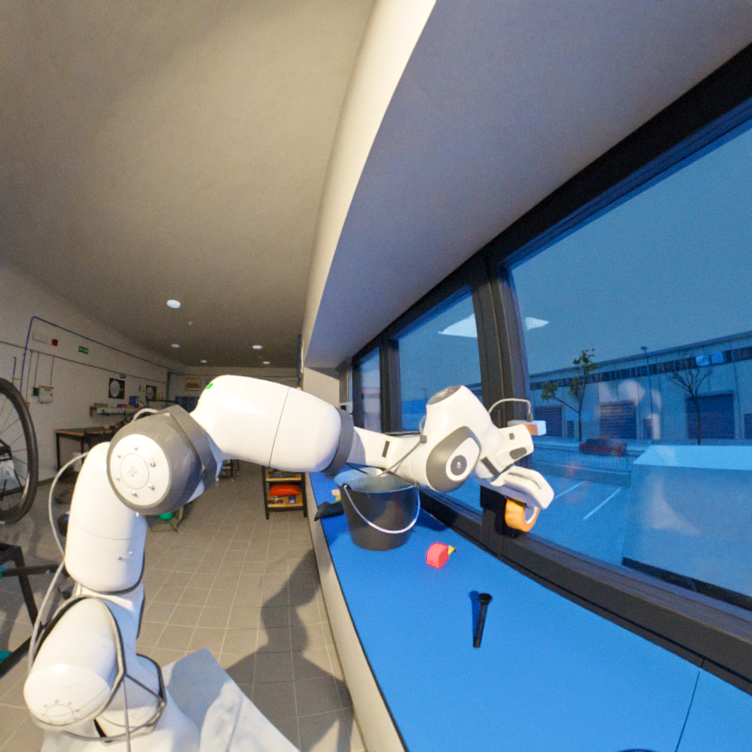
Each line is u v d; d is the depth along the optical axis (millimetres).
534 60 165
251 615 1081
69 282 1962
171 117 852
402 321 1265
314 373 2991
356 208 558
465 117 298
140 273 2371
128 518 186
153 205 1505
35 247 1187
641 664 124
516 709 144
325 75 869
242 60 671
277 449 263
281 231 2271
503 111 270
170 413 205
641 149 200
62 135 550
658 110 148
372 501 701
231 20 445
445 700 188
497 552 557
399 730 145
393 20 243
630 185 260
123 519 179
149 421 183
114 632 118
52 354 2128
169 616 848
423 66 212
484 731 125
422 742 125
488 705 164
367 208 560
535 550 456
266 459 267
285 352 6820
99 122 630
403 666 268
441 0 113
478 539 649
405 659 285
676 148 149
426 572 574
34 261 1332
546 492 344
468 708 166
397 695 207
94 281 2171
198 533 2012
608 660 160
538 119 266
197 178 1415
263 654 789
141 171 1137
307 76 860
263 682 609
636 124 193
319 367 3021
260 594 1312
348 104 778
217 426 243
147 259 2170
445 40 167
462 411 379
